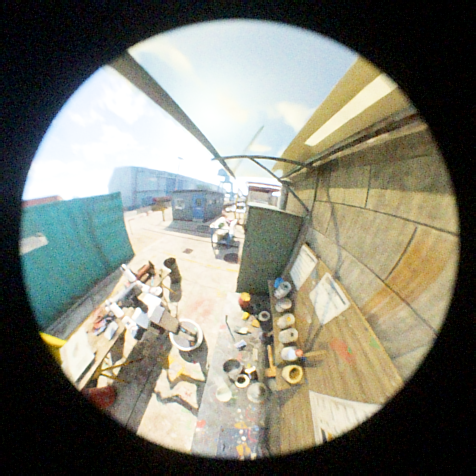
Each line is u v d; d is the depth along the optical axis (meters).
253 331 0.635
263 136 0.320
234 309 0.872
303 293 0.500
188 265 2.505
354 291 0.162
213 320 1.262
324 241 0.454
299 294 0.541
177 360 0.407
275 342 0.329
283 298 0.598
